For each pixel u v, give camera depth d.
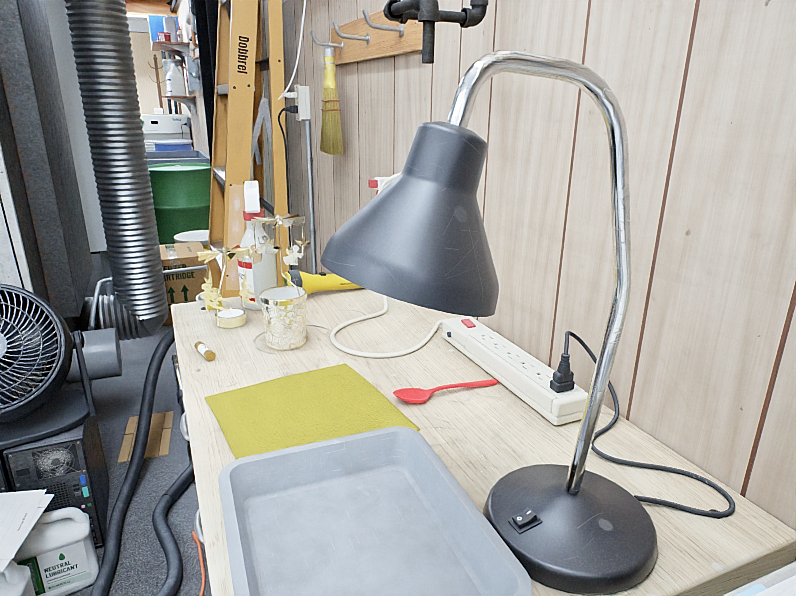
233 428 0.643
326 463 0.551
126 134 2.057
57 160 1.774
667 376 0.619
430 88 1.039
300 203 2.084
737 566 0.465
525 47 0.772
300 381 0.752
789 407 0.499
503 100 0.835
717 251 0.544
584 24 0.666
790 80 0.464
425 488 0.532
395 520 0.504
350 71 1.418
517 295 0.866
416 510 0.517
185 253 3.055
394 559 0.461
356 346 0.870
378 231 0.312
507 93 0.823
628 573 0.434
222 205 2.275
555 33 0.714
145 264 2.225
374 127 1.317
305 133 1.815
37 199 1.645
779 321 0.498
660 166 0.593
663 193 0.594
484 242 0.333
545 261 0.791
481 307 0.320
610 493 0.512
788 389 0.498
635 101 0.612
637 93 0.608
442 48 0.980
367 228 0.317
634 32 0.602
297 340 0.854
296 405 0.695
